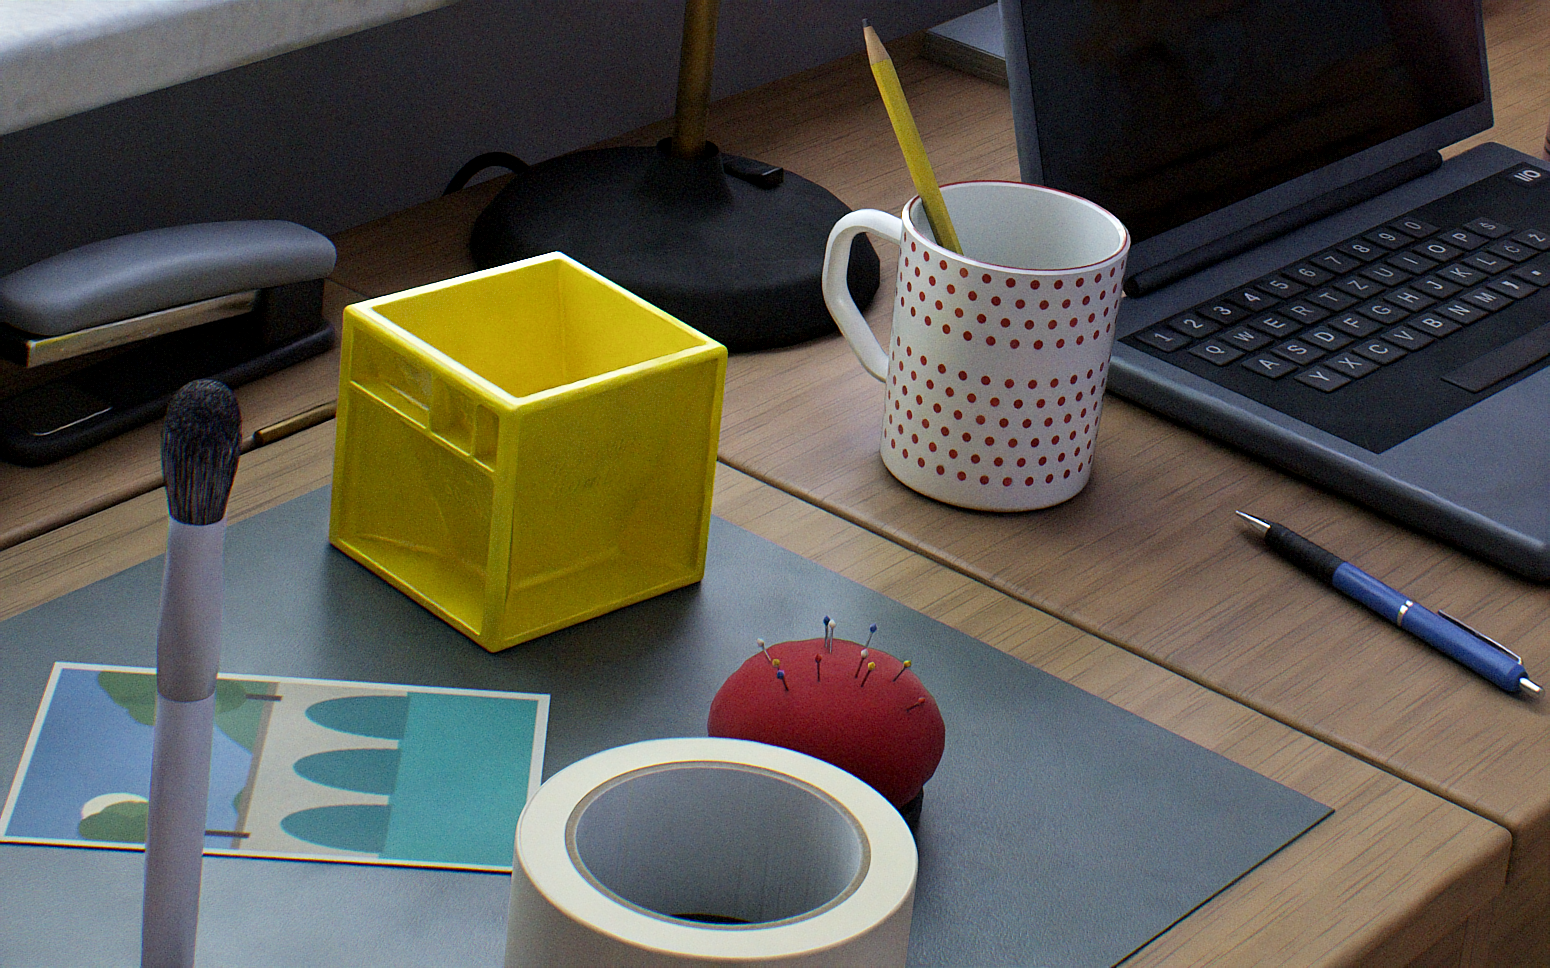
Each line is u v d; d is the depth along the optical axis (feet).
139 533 4.181
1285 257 5.118
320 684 3.927
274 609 4.060
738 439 4.555
